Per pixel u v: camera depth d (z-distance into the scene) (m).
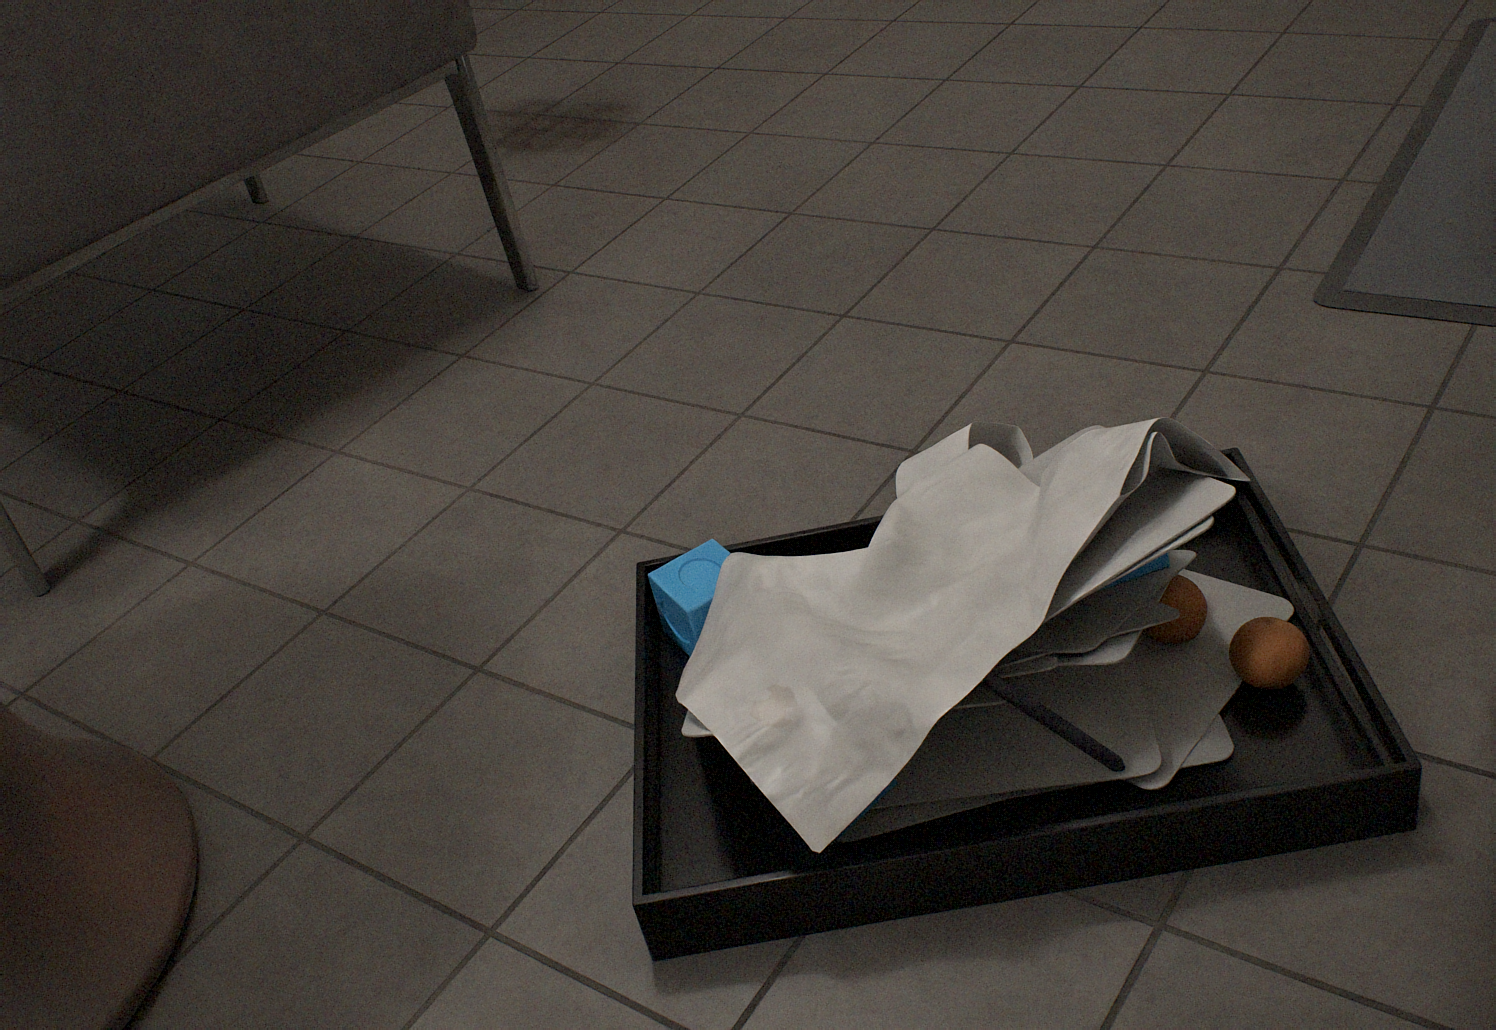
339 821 1.166
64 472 1.710
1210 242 1.605
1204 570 1.181
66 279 2.177
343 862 1.130
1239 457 1.211
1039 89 2.020
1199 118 1.850
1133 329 1.499
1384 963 0.890
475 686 1.263
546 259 1.908
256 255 2.105
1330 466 1.268
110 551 1.553
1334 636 1.035
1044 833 0.948
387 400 1.694
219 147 1.488
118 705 1.342
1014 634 0.955
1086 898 0.971
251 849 1.161
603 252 1.891
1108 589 1.085
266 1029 1.019
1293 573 1.105
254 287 2.018
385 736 1.235
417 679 1.286
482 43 2.675
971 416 1.435
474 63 2.594
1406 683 1.061
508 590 1.361
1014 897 0.979
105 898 1.066
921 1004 0.933
